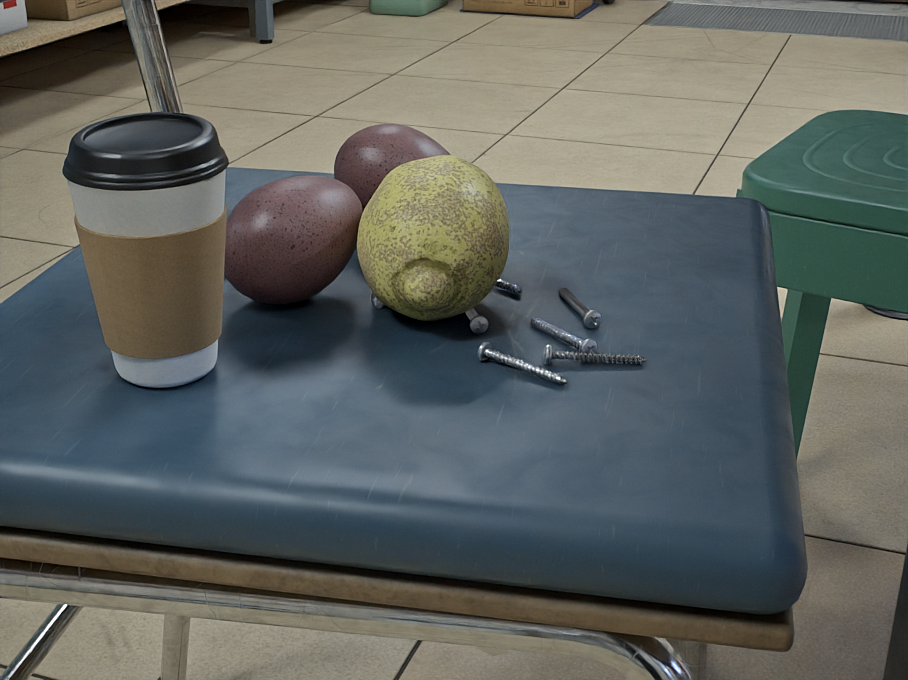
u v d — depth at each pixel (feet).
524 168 8.110
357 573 1.530
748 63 11.046
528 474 1.533
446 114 9.390
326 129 9.000
